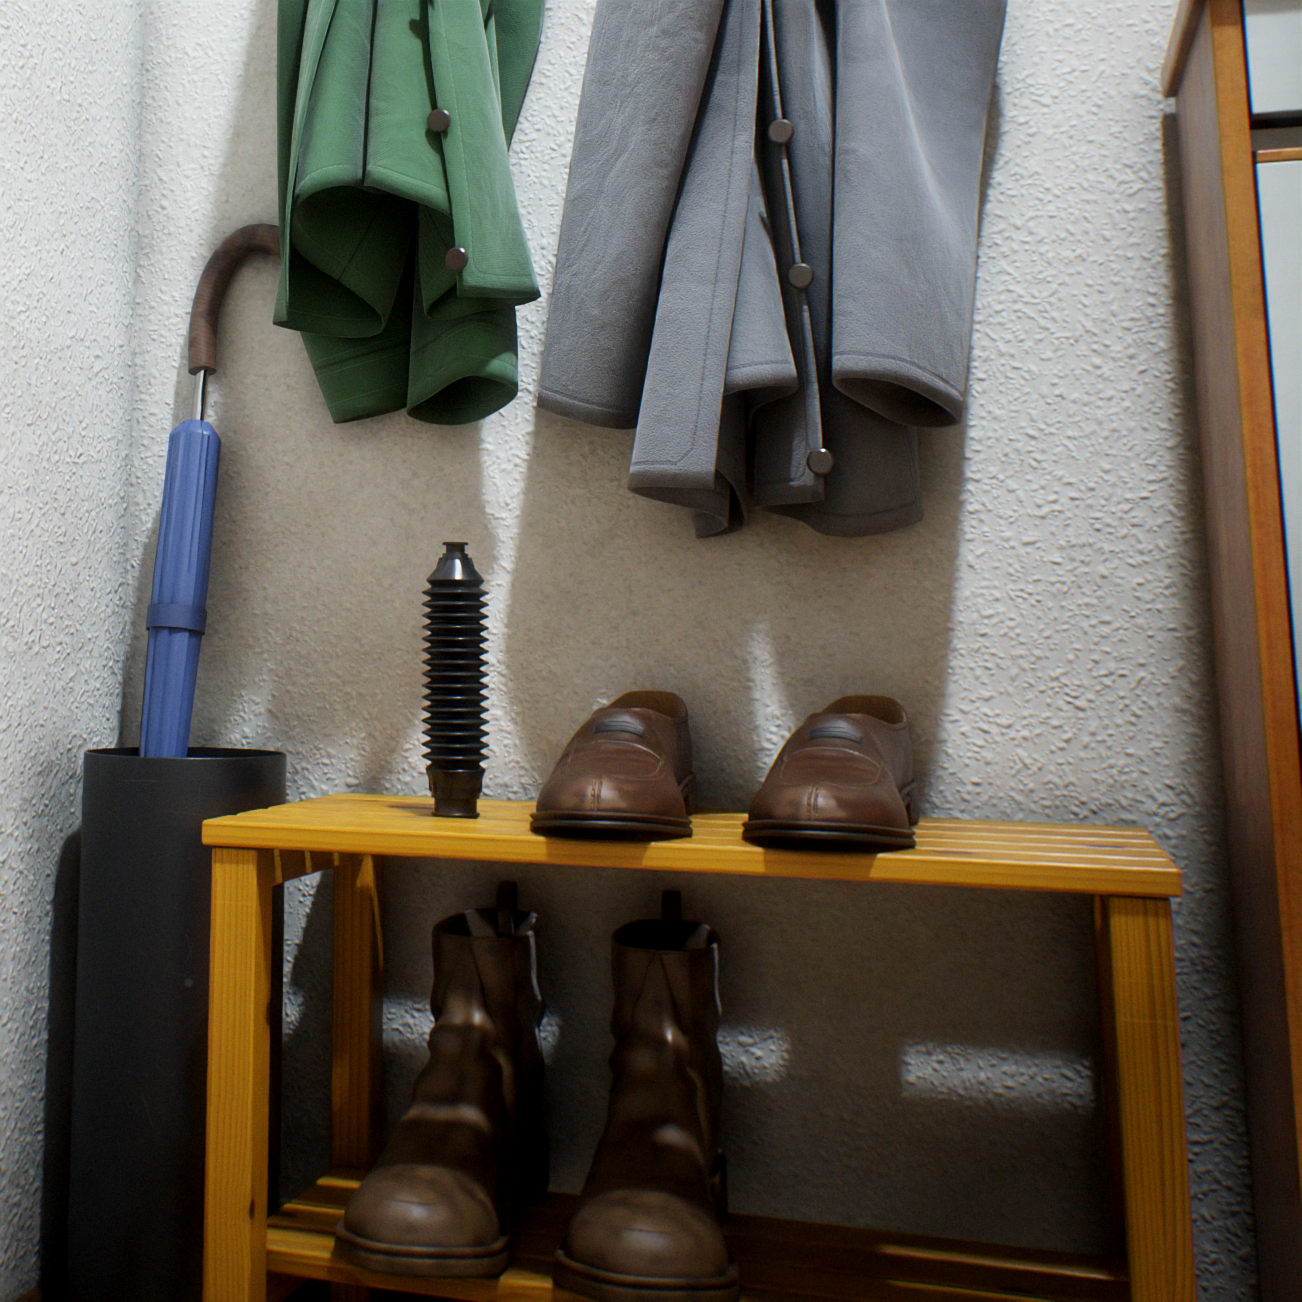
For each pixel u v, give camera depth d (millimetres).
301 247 1406
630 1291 1050
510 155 1515
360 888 1408
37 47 1467
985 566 1334
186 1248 1283
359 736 1477
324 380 1478
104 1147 1308
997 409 1349
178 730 1448
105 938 1336
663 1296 1047
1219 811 1255
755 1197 1317
